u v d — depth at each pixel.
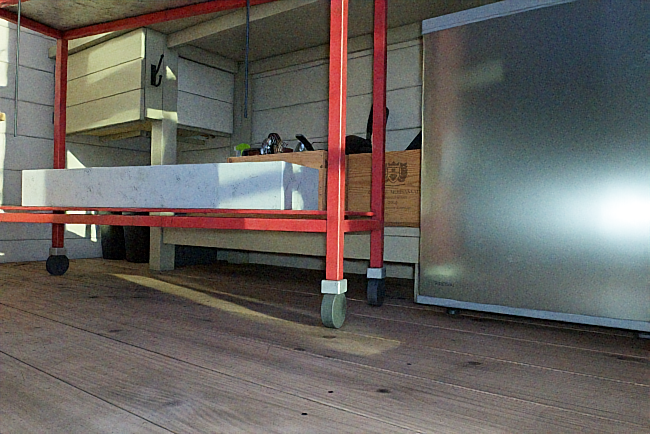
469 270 0.964
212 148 2.297
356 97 1.815
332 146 0.914
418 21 1.614
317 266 1.919
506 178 0.922
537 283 0.887
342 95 0.912
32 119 2.009
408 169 1.287
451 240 0.988
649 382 0.629
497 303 0.930
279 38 1.797
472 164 0.962
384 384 0.615
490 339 0.852
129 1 1.352
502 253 0.925
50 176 1.291
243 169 1.051
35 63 2.012
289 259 2.004
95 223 1.156
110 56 1.806
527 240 0.898
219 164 1.076
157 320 0.955
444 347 0.796
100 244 2.259
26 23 1.464
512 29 0.916
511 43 0.917
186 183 1.111
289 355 0.735
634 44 0.800
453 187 0.986
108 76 1.813
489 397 0.573
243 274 1.723
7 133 1.936
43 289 1.298
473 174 0.960
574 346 0.811
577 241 0.849
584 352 0.773
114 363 0.677
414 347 0.795
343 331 0.899
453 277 0.985
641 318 0.793
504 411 0.532
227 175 1.068
